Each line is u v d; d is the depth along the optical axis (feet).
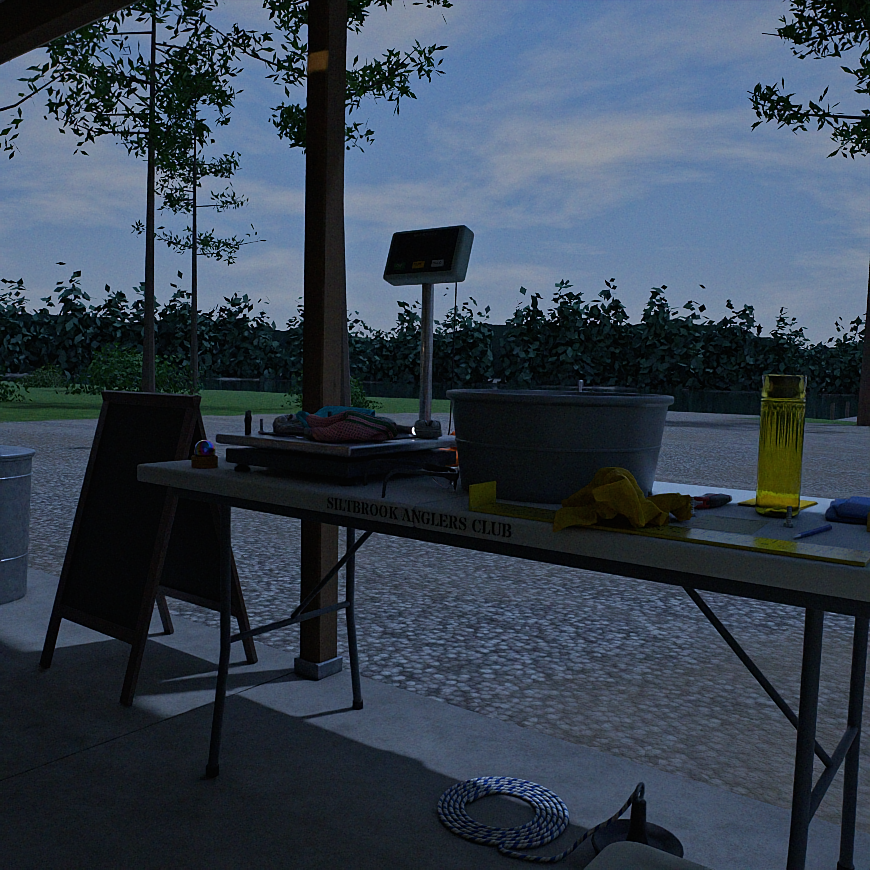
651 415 4.984
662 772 6.591
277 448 5.717
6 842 5.360
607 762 6.750
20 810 5.760
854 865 5.324
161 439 8.234
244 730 7.192
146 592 7.796
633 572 4.121
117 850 5.322
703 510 4.784
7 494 10.644
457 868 5.239
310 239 8.232
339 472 5.454
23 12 11.403
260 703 7.790
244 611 8.683
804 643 3.809
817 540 3.944
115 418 8.795
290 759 6.675
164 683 8.214
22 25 11.432
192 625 10.106
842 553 3.554
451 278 6.712
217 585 8.818
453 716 7.607
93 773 6.335
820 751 4.466
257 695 7.981
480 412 5.033
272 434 6.043
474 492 4.588
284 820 5.755
